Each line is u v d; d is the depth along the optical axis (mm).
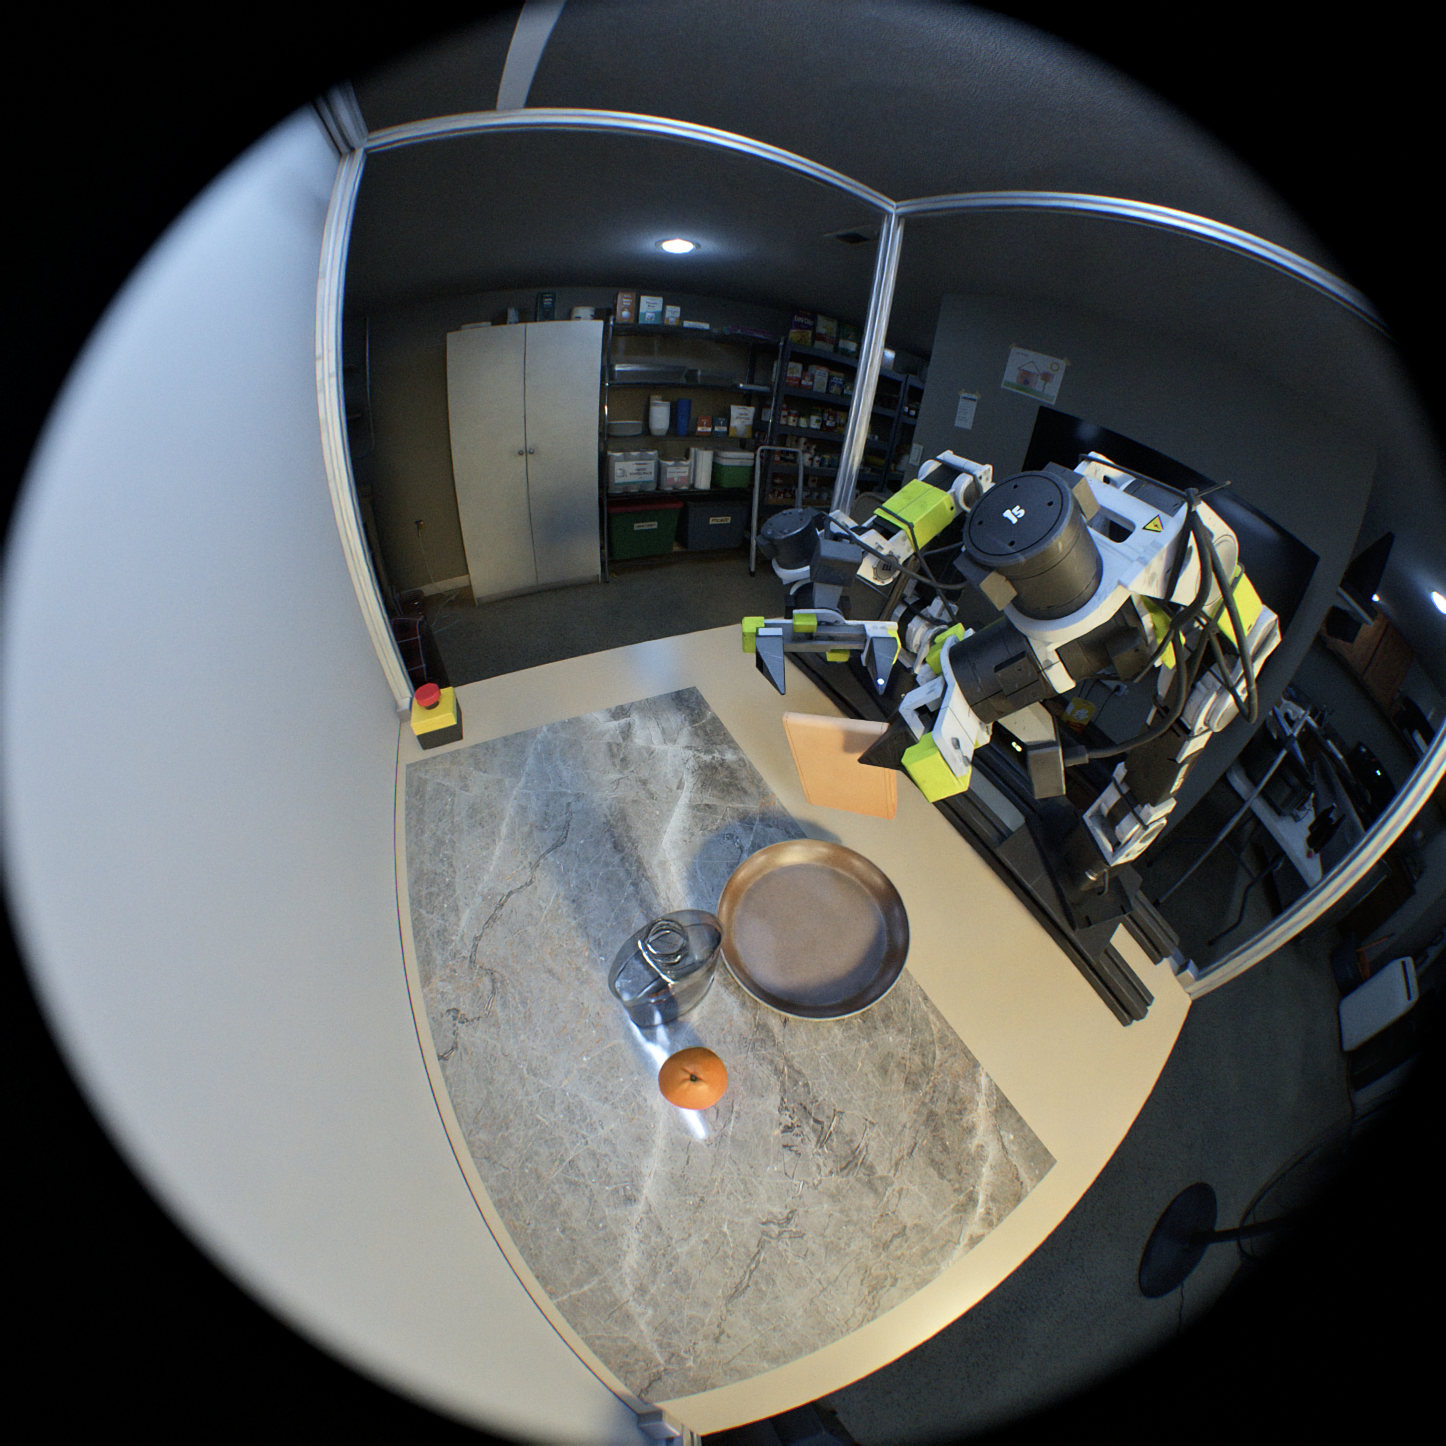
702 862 482
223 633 153
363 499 1899
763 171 537
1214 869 1474
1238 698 165
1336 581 387
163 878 68
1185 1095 631
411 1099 199
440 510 2327
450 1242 100
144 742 71
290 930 168
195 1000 57
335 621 368
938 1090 298
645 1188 217
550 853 461
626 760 582
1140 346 705
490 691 654
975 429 1521
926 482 460
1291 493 453
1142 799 328
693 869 473
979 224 567
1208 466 715
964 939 429
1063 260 553
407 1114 180
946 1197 207
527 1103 257
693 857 485
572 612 2572
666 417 2367
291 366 172
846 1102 294
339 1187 65
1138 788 333
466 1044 284
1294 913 191
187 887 84
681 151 433
